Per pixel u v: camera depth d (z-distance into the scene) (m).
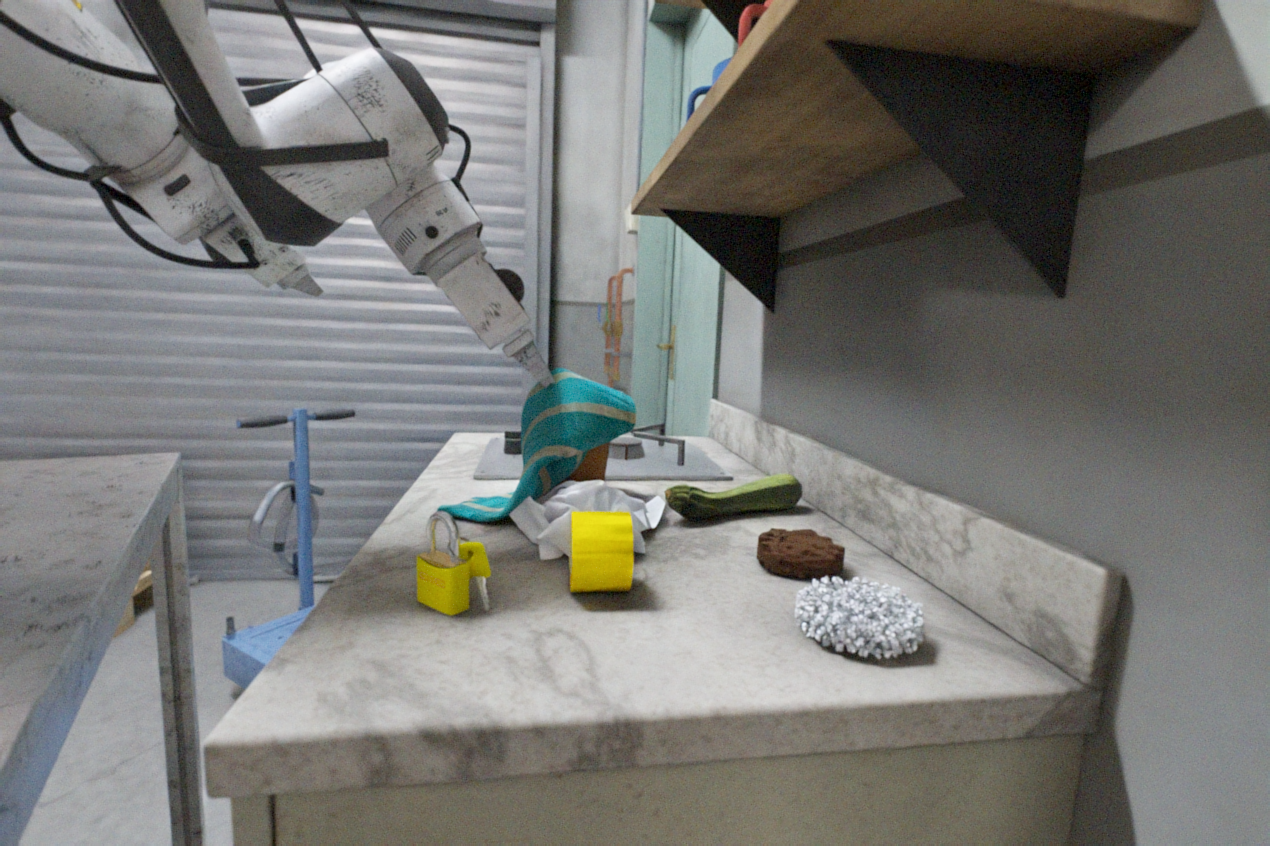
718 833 0.333
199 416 2.456
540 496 0.583
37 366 2.343
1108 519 0.353
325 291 2.474
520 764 0.299
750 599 0.447
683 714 0.311
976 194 0.365
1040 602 0.381
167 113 0.491
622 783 0.319
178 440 2.457
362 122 0.468
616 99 2.588
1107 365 0.356
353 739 0.284
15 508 0.643
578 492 0.536
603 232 2.660
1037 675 0.360
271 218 0.462
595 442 0.622
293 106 0.457
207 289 2.406
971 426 0.466
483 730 0.294
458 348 2.584
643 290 2.072
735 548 0.552
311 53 0.493
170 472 0.824
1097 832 0.356
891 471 0.572
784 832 0.339
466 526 0.579
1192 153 0.312
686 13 1.890
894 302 0.573
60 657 0.375
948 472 0.493
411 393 2.577
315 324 2.488
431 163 0.532
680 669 0.350
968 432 0.470
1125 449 0.344
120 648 1.997
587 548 0.421
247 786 0.279
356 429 2.554
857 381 0.637
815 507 0.697
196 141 0.419
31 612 0.428
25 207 2.276
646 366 2.112
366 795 0.297
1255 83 0.284
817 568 0.480
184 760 0.965
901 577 0.501
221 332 2.437
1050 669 0.368
